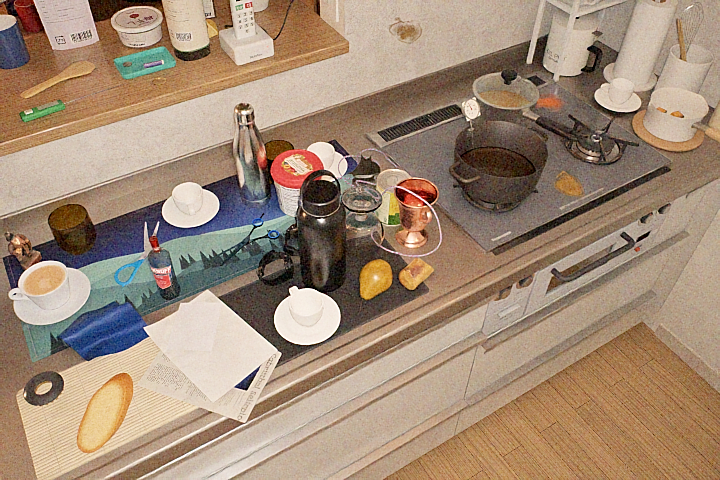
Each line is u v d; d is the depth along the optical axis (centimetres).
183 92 132.8
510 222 137.3
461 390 162.2
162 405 106.0
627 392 205.4
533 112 152.2
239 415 104.8
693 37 168.6
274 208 140.7
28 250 126.5
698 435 195.2
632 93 168.0
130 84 133.6
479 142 145.1
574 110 167.6
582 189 145.3
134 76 134.8
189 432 102.6
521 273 130.5
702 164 154.2
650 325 223.1
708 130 150.8
